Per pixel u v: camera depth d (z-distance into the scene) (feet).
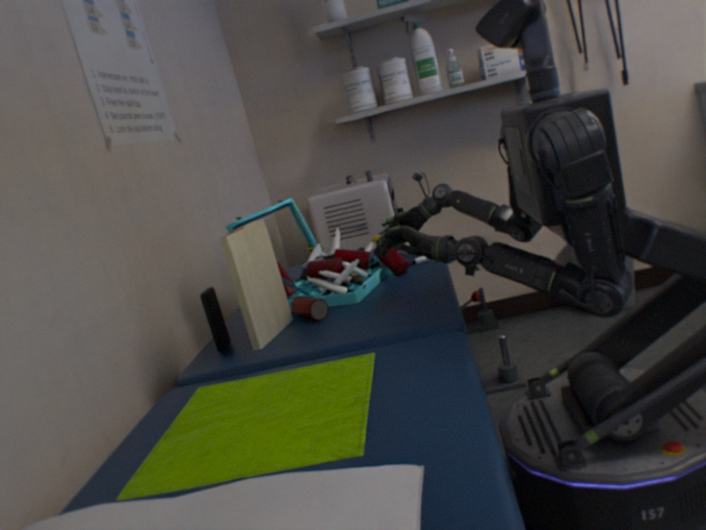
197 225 6.085
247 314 4.286
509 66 7.887
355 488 1.864
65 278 3.725
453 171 8.907
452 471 2.301
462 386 2.979
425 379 3.165
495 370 7.698
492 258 4.173
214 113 7.431
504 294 9.321
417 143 8.843
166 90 6.042
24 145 3.599
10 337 3.136
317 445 2.754
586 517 4.018
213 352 4.549
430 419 2.738
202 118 6.946
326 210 7.930
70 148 4.093
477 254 4.175
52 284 3.584
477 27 3.834
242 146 8.353
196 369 4.256
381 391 3.156
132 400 4.175
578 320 8.589
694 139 8.538
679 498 3.825
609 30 8.261
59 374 3.464
